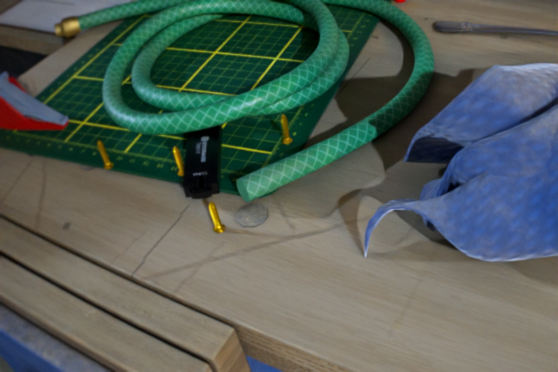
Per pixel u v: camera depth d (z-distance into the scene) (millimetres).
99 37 466
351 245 284
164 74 405
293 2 436
